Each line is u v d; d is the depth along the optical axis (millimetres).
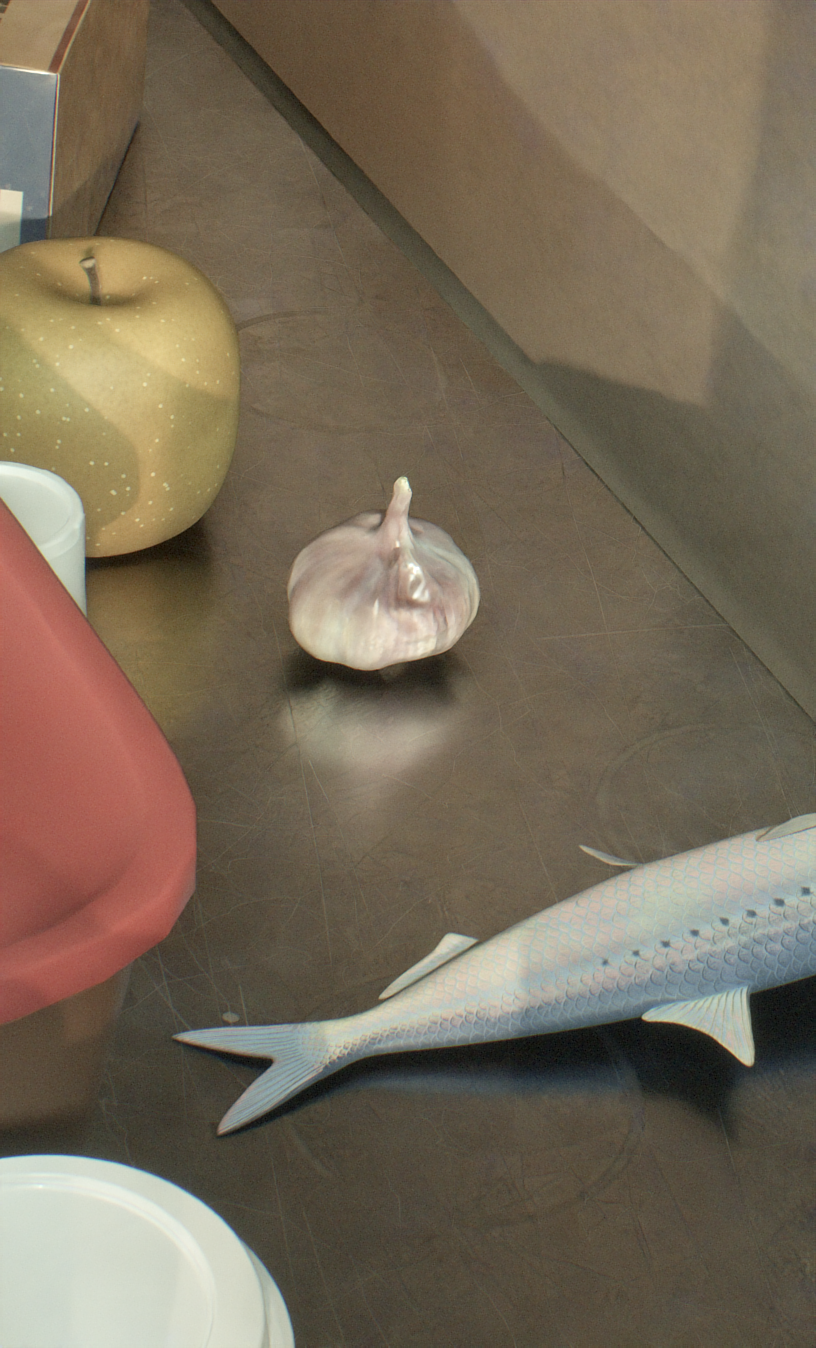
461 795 1011
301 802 997
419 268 1376
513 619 1095
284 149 1362
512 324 1308
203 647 1058
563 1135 891
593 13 1224
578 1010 913
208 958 932
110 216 1292
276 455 1161
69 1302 628
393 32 1373
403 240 1387
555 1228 861
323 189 1336
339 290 1268
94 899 701
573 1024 913
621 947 925
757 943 931
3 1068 700
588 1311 838
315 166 1353
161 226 1291
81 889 706
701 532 1196
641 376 1222
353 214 1322
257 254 1283
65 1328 623
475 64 1312
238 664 1053
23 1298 628
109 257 1101
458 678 1063
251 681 1046
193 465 1079
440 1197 865
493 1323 830
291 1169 866
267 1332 632
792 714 1072
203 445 1081
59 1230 644
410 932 953
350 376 1214
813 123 1102
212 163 1342
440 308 1267
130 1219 649
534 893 976
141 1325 626
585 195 1244
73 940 689
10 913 696
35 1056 705
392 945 947
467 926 959
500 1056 914
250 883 962
